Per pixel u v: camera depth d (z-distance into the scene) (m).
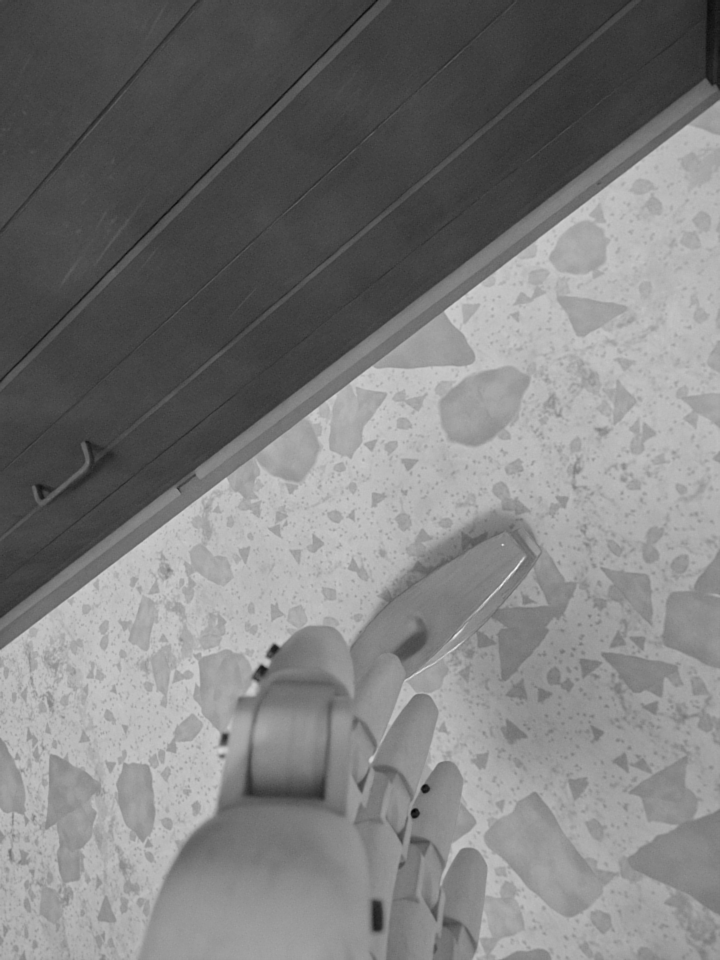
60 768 0.342
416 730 0.177
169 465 1.224
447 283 1.065
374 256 0.923
